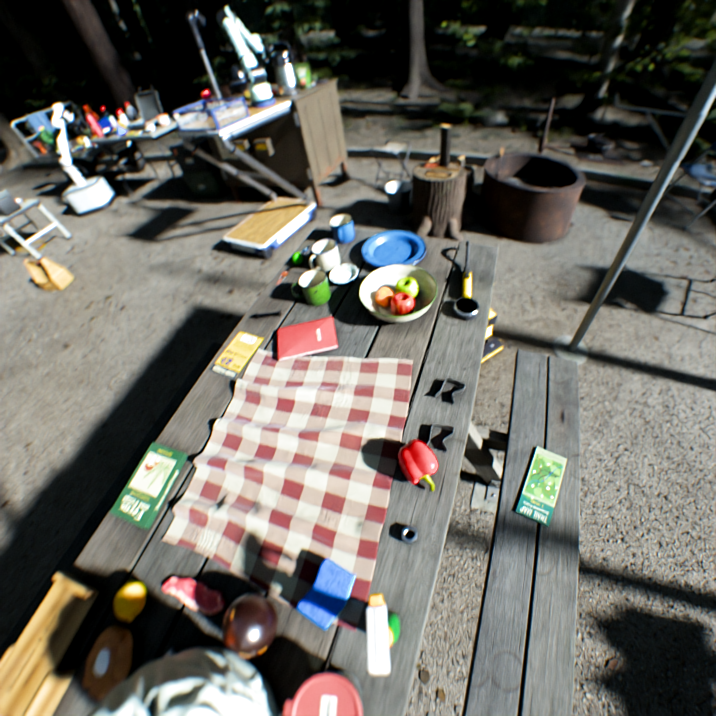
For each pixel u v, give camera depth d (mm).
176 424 754
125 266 2598
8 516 1286
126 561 559
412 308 894
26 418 1641
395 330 908
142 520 595
